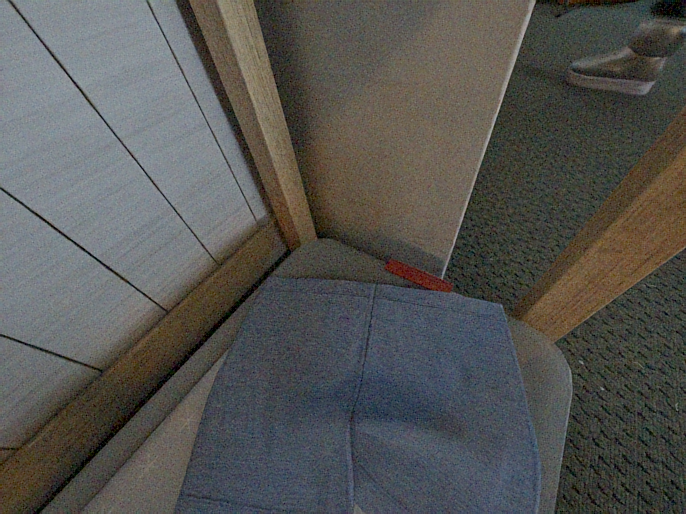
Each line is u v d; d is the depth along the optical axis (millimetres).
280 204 473
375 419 224
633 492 317
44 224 271
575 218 593
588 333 436
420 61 274
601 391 384
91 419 376
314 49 327
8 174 239
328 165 457
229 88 336
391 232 490
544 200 637
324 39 312
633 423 357
